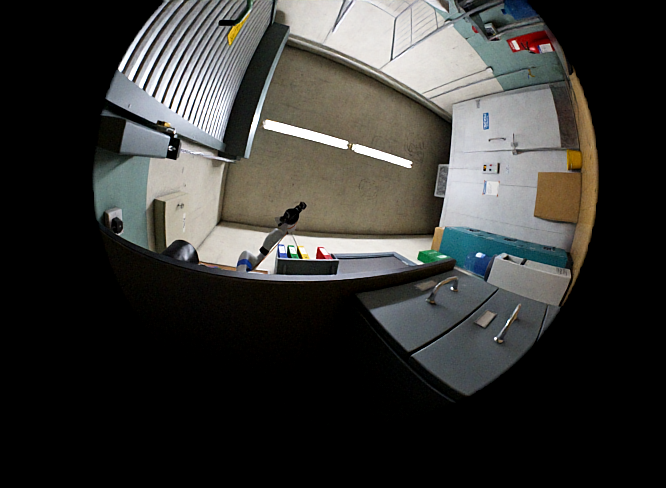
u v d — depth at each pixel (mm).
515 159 1801
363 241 2503
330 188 2611
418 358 140
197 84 653
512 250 1232
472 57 1651
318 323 284
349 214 2761
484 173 2256
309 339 276
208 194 1371
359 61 2418
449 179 2857
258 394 204
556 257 733
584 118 448
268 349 238
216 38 637
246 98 1543
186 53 437
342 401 198
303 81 2357
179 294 174
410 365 141
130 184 329
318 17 1627
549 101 1197
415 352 160
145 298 130
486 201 2152
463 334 173
